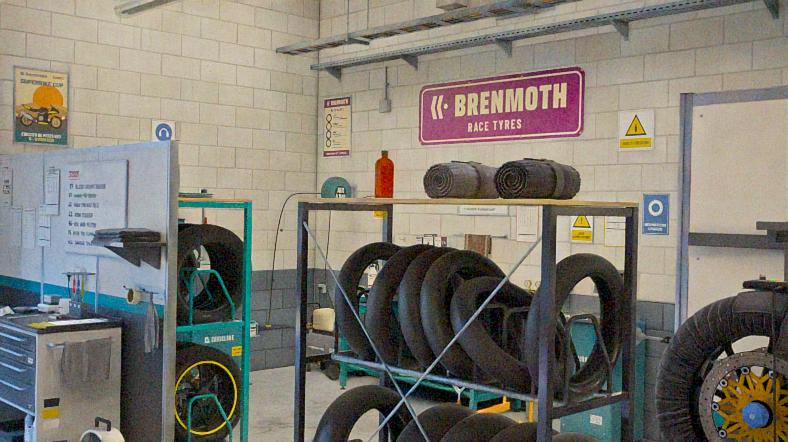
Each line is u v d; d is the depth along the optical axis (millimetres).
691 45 6025
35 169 6269
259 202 8543
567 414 3179
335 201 3935
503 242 7225
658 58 6206
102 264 5474
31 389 4871
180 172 7928
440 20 7011
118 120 7499
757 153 2462
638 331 5873
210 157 8145
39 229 6198
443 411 3835
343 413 4107
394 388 7848
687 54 6046
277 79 8661
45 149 7065
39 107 7017
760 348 2307
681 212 2626
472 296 3596
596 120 6578
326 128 8912
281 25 8682
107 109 7427
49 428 4876
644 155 6283
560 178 3476
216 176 8199
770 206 2434
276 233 8694
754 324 2182
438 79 7776
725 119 2530
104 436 4731
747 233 2481
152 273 5005
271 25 8597
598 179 6562
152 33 7704
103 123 7404
